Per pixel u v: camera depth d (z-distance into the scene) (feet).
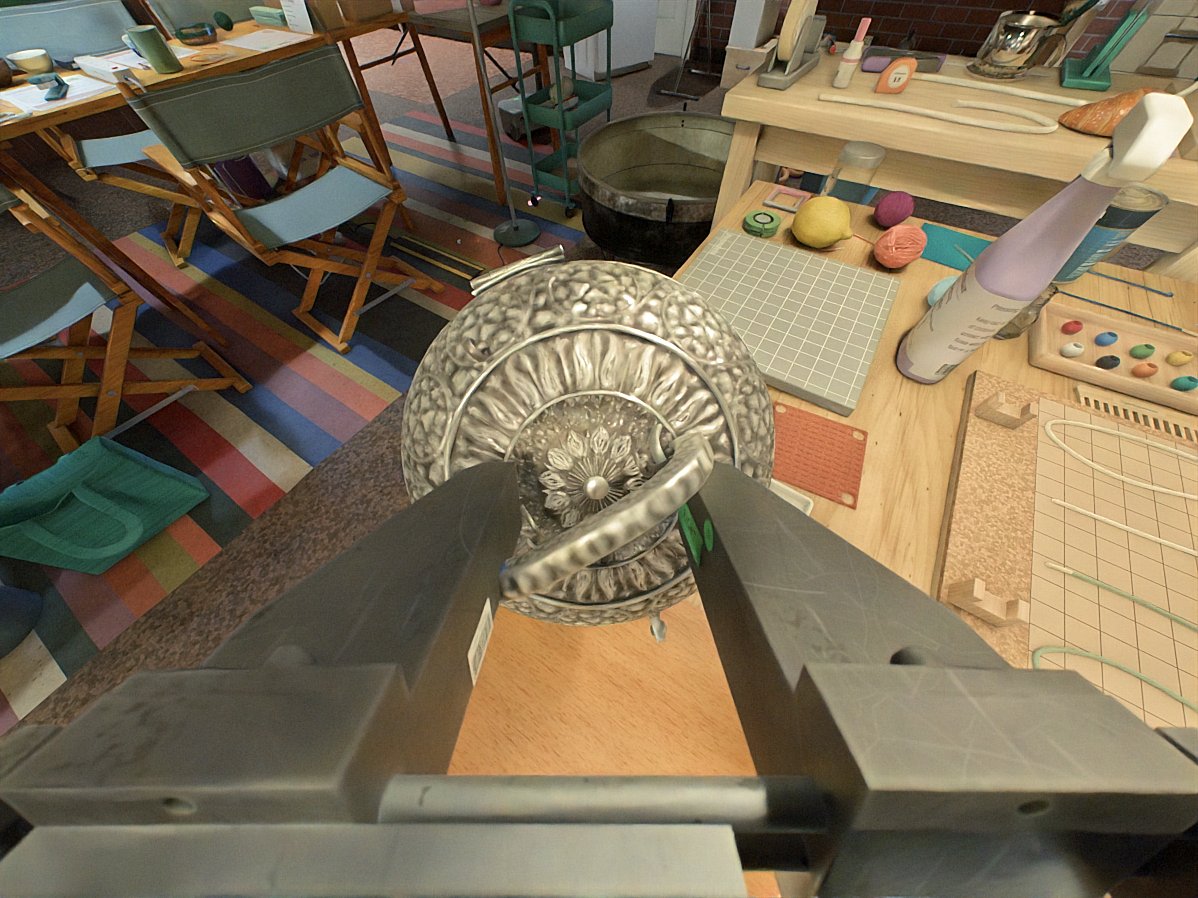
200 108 3.258
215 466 4.333
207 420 4.692
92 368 5.224
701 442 0.349
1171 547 1.209
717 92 10.307
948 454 1.464
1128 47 6.974
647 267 6.164
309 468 4.288
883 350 1.766
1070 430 1.448
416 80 11.443
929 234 2.248
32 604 3.499
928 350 1.543
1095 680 1.027
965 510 1.290
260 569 3.693
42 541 3.046
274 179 8.160
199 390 4.679
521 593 0.317
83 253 3.425
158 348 4.884
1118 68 7.169
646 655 1.117
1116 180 1.056
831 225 2.031
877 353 1.757
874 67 2.607
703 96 10.176
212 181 3.552
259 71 3.392
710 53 10.393
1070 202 1.130
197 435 4.573
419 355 5.210
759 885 0.869
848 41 9.900
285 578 3.641
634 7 10.120
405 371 5.055
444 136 9.180
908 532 1.305
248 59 4.391
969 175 2.257
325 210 4.635
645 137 5.757
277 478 4.229
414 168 8.293
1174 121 0.950
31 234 7.146
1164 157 0.958
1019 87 2.411
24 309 3.727
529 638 1.149
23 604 3.439
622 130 5.564
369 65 7.289
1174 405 1.536
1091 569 1.179
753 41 9.541
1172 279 1.981
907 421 1.550
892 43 9.539
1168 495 1.301
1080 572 1.175
